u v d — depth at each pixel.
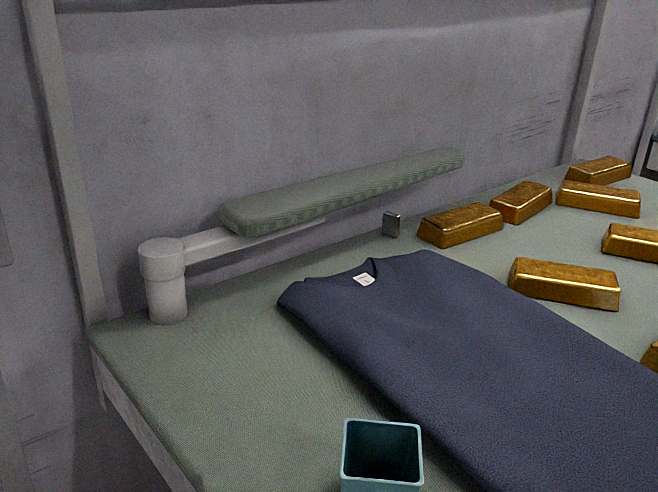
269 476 0.730
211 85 1.022
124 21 0.893
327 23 1.122
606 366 0.895
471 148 1.552
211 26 0.981
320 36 1.123
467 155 1.553
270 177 1.178
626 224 1.407
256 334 0.984
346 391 0.869
